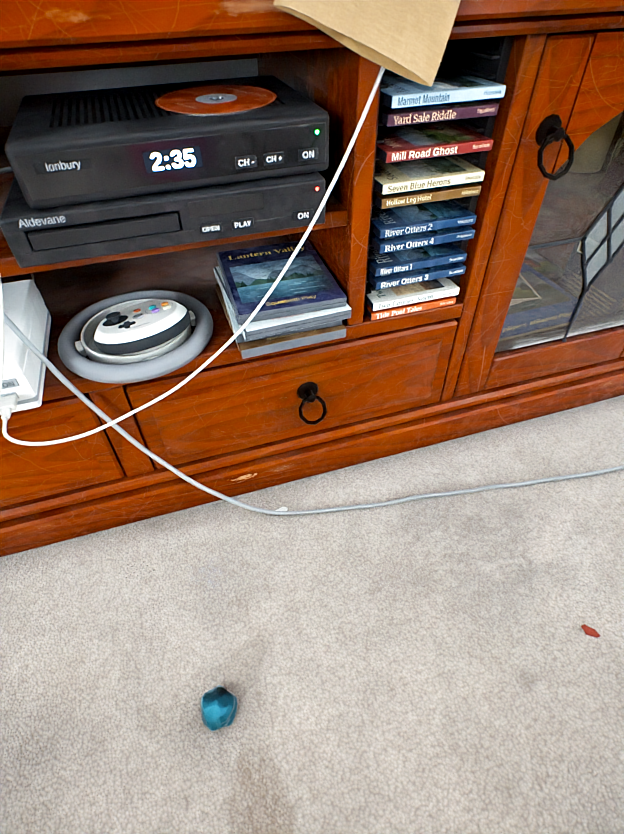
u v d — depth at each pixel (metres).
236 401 0.629
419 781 0.486
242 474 0.715
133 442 0.599
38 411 0.556
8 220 0.408
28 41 0.328
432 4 0.364
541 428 0.843
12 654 0.584
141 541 0.695
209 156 0.424
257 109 0.441
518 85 0.476
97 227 0.430
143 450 0.610
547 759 0.497
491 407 0.799
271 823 0.465
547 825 0.460
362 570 0.655
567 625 0.596
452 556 0.667
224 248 0.790
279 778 0.490
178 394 0.600
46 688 0.556
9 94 0.752
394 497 0.742
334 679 0.557
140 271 0.737
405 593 0.630
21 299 0.556
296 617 0.610
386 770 0.493
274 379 0.624
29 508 0.648
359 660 0.571
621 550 0.668
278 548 0.682
